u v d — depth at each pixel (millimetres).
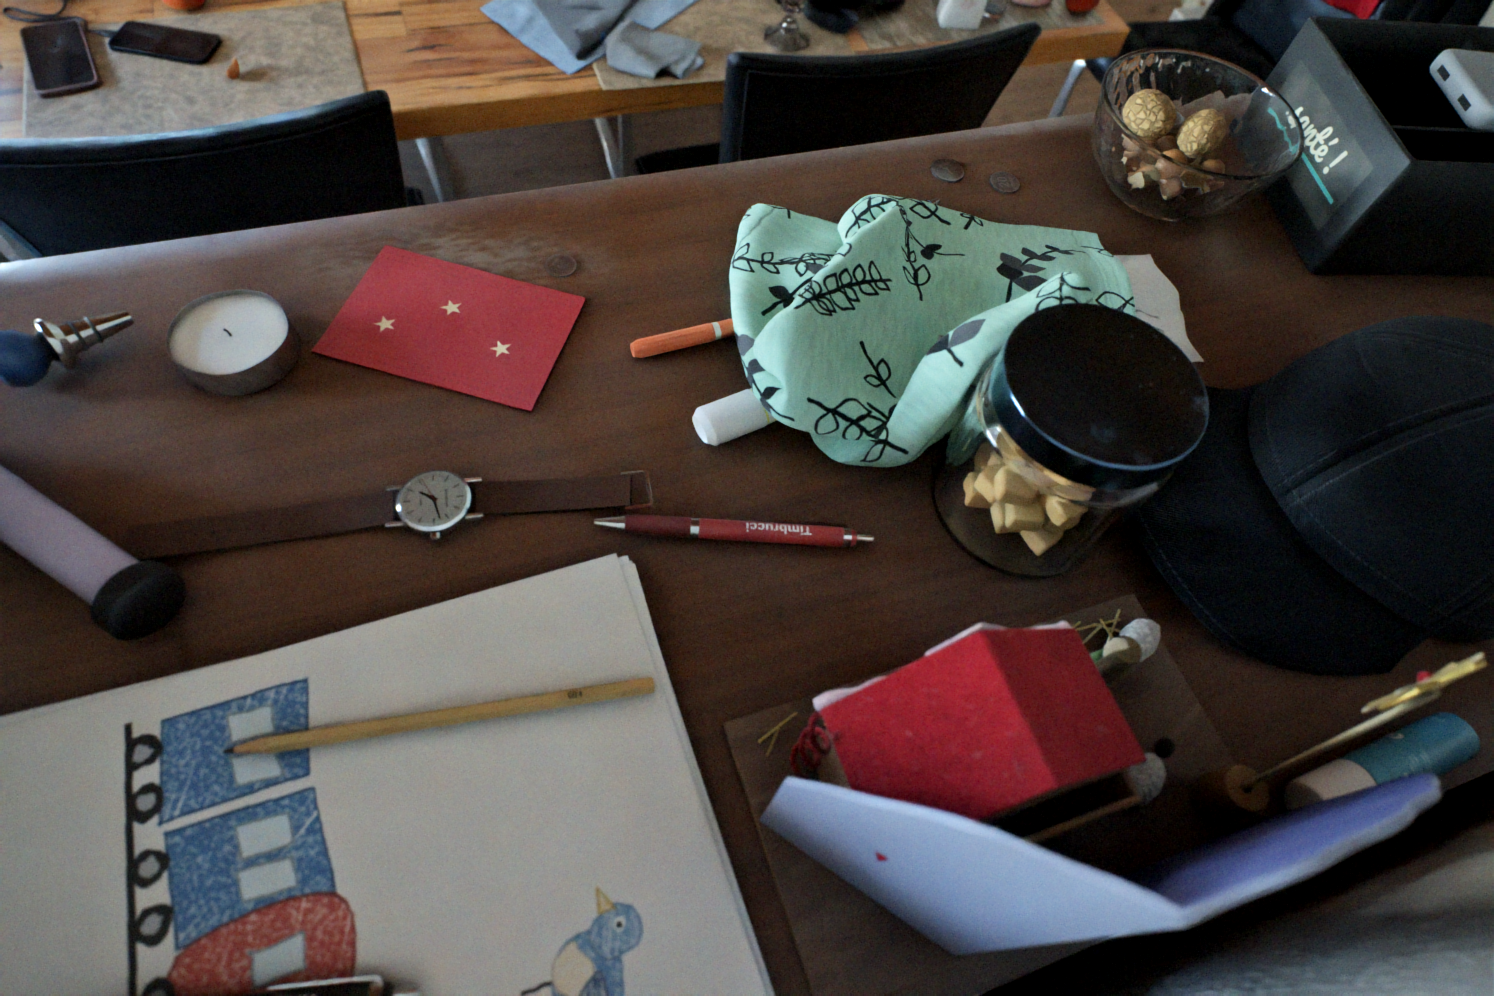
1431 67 561
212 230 968
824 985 328
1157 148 582
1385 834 210
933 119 1188
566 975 316
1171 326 518
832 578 421
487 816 340
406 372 452
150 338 447
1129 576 440
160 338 448
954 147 602
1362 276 580
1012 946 283
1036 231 562
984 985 338
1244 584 422
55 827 322
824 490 446
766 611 408
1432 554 396
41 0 1254
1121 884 201
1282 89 594
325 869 325
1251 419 466
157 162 863
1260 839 287
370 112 909
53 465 405
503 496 420
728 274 516
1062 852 363
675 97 1353
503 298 484
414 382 452
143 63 1208
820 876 348
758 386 446
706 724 378
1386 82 618
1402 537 399
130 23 1235
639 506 419
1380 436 403
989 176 590
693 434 455
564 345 475
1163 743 367
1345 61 600
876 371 462
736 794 364
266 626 378
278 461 419
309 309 468
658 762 358
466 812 340
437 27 1325
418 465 427
